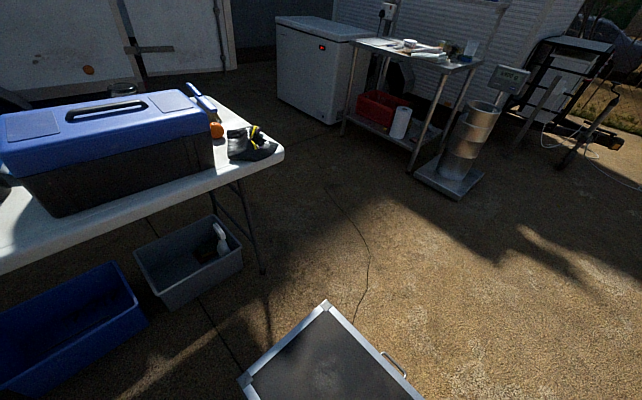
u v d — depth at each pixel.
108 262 1.141
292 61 2.690
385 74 2.548
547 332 1.285
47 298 1.032
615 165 2.734
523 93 3.004
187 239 1.375
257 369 0.758
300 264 1.441
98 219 0.613
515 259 1.622
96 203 0.636
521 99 2.986
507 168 2.466
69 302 1.104
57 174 0.551
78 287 1.100
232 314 1.202
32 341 1.042
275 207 1.761
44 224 0.587
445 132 2.353
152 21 1.889
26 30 1.533
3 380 0.828
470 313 1.321
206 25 2.087
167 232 1.517
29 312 1.010
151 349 1.065
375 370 0.786
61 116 0.600
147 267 1.289
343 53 2.300
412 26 2.595
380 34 2.858
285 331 1.168
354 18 3.000
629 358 1.228
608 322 1.358
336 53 2.266
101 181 0.615
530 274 1.545
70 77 1.763
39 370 0.864
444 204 1.964
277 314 1.222
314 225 1.672
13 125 0.549
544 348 1.224
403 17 2.622
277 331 1.165
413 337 1.203
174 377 1.002
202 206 1.702
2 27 1.470
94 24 1.712
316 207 1.801
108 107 0.622
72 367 0.953
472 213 1.916
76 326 1.098
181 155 0.712
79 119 0.598
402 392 0.751
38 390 0.900
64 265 1.302
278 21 2.595
